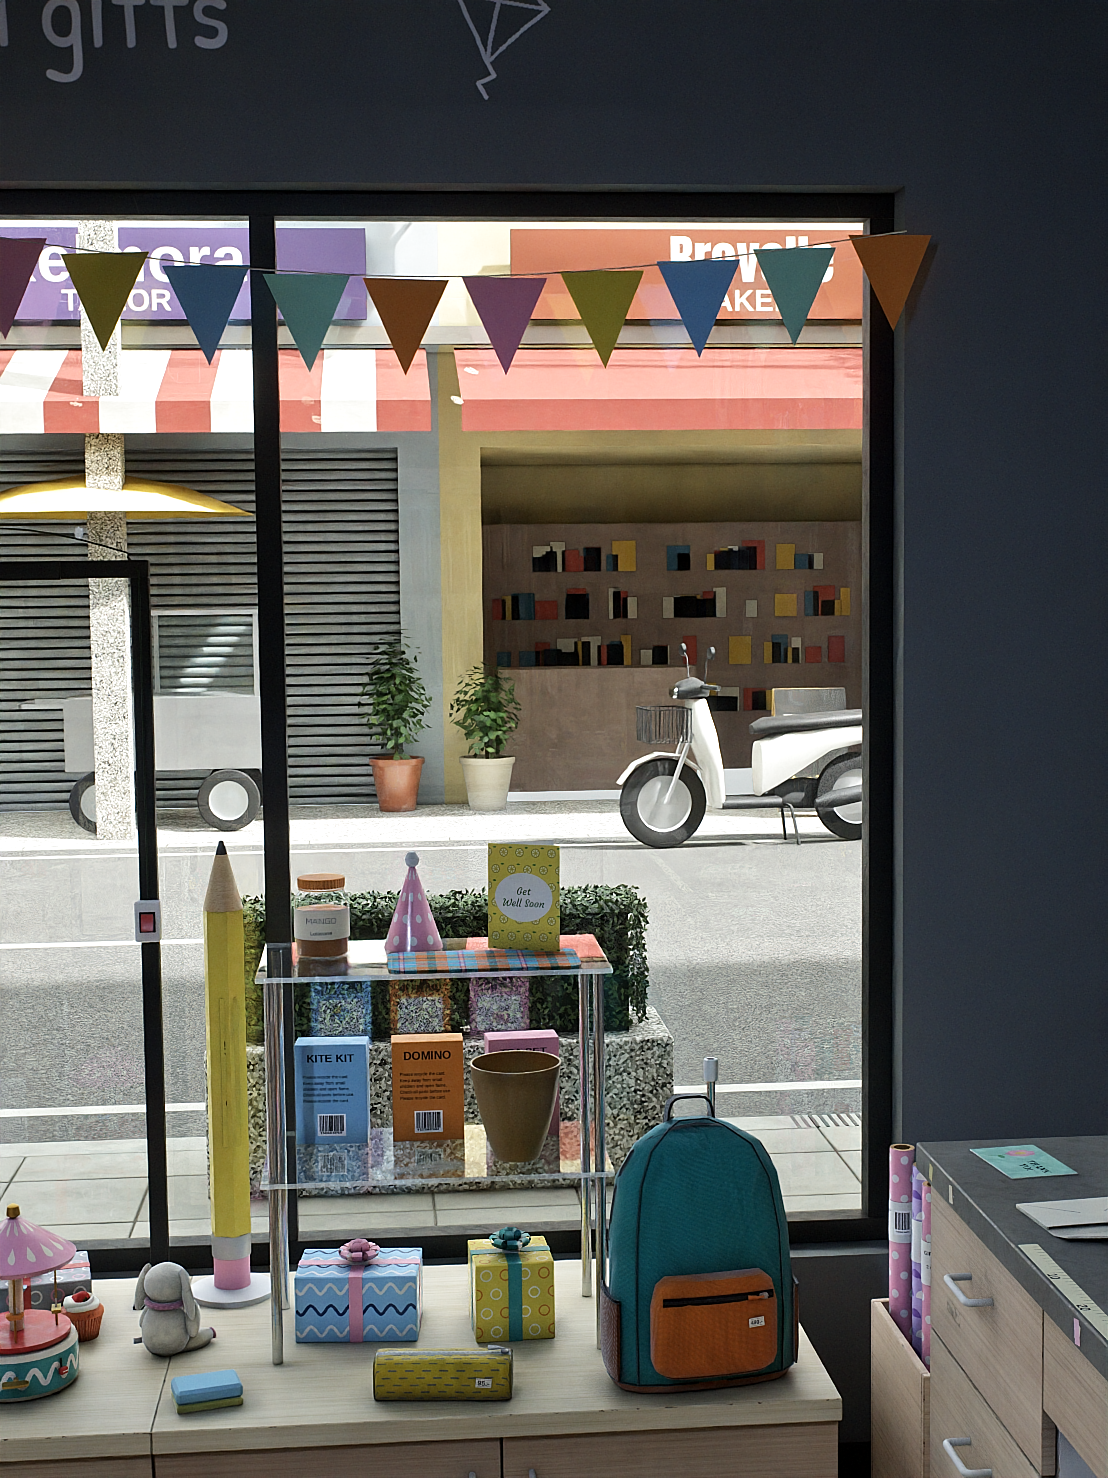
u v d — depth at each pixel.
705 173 3.541
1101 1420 2.206
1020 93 3.579
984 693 3.665
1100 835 3.707
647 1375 3.047
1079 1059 3.739
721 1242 3.056
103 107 3.441
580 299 3.487
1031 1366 2.445
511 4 3.487
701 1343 3.016
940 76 3.564
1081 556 3.660
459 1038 3.384
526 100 3.503
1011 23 3.567
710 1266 3.052
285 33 3.458
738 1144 3.095
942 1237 2.830
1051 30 3.575
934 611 3.644
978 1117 3.731
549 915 3.291
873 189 3.609
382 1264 3.332
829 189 3.604
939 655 3.651
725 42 3.525
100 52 3.433
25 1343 3.070
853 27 3.543
